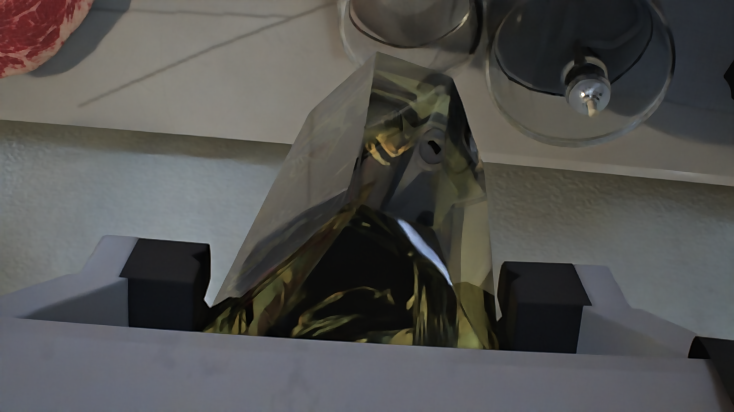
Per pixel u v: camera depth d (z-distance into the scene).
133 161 0.594
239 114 0.579
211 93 0.571
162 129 0.584
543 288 0.141
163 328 0.137
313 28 0.547
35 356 0.093
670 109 0.579
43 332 0.098
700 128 0.587
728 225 0.614
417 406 0.090
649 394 0.094
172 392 0.089
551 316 0.137
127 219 0.558
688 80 0.566
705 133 0.589
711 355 0.100
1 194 0.561
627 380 0.097
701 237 0.603
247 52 0.555
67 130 0.608
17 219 0.548
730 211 0.624
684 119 0.583
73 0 0.523
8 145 0.592
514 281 0.143
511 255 0.573
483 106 0.577
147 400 0.088
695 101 0.574
